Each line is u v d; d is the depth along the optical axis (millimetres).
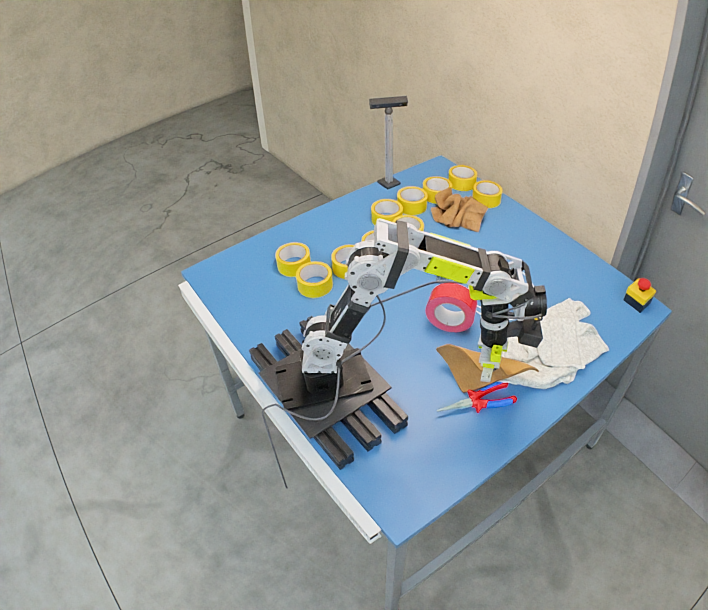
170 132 4017
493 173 2002
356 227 1762
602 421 1890
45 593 1667
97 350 2502
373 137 2553
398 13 1950
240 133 3903
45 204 3456
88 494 1976
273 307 1533
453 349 1329
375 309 1513
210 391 2324
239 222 3131
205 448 2131
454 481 1156
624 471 1966
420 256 971
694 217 1534
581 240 1787
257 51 3089
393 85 2225
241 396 2302
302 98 2928
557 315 1437
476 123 1940
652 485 1908
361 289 1036
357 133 2651
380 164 2620
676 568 1655
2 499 1933
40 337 2574
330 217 1804
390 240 1028
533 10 1447
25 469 2042
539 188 1840
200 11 3772
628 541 1762
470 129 1984
